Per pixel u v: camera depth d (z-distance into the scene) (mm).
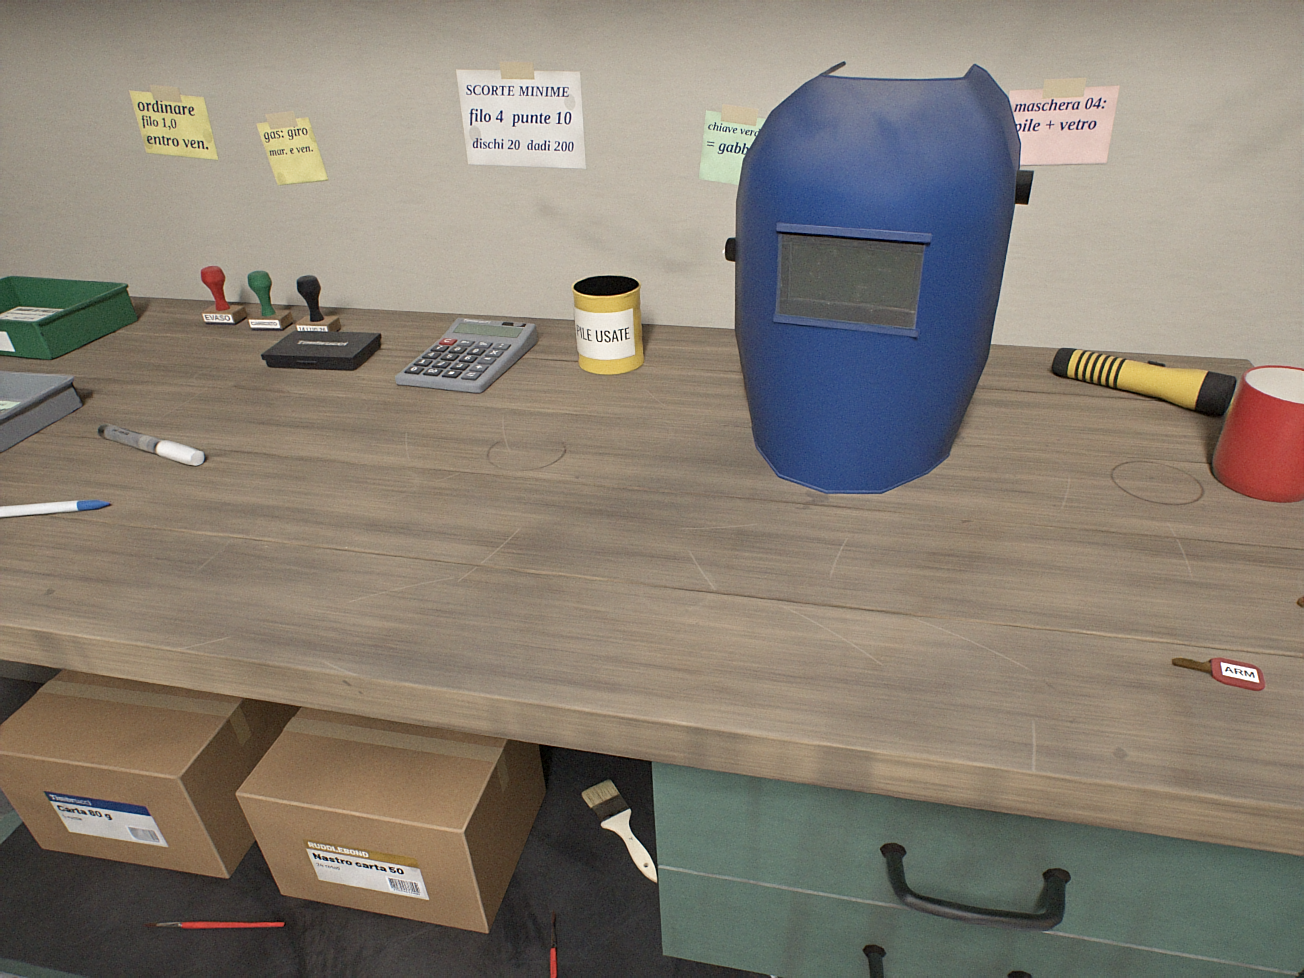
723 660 563
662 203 1015
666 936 720
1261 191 879
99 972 1108
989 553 656
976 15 850
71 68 1077
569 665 562
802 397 717
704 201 1003
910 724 512
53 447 837
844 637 579
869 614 599
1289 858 532
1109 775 476
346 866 1121
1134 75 849
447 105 1006
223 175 1112
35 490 767
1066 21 837
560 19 931
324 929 1153
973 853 590
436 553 672
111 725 1184
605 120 978
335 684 566
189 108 1072
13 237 1232
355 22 977
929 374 693
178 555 677
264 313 1089
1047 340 1005
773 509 715
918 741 501
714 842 639
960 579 630
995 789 493
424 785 1087
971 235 642
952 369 701
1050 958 634
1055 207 928
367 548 680
